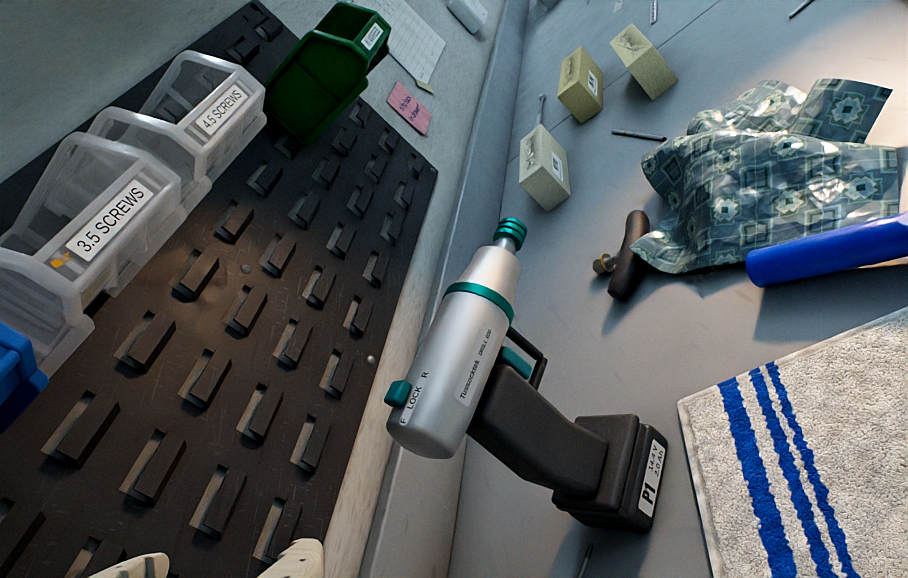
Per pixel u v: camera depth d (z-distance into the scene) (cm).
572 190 77.5
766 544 32.3
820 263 38.9
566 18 133.0
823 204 42.9
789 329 40.2
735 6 75.8
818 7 61.7
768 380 38.5
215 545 38.6
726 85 65.5
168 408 40.7
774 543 32.0
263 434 44.1
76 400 36.7
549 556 43.2
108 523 34.8
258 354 48.3
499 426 33.7
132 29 55.9
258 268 52.6
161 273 45.3
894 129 44.2
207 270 47.5
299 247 57.7
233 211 52.5
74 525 33.6
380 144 78.7
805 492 32.5
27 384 24.9
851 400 33.7
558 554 42.7
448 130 96.0
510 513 49.0
